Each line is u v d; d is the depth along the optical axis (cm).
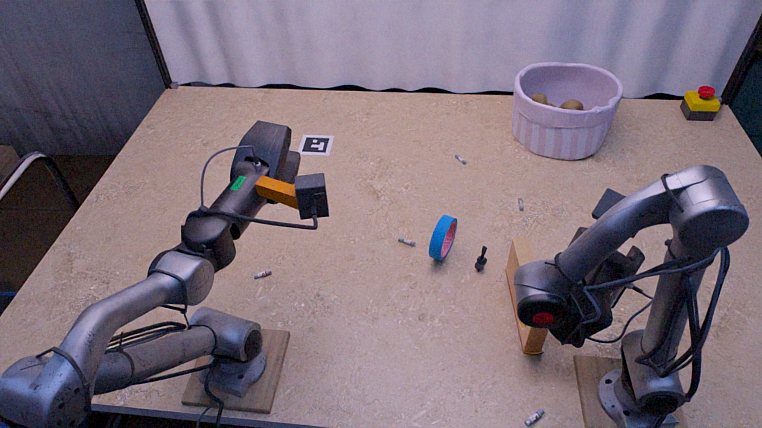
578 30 145.0
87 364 55.9
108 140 262.6
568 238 117.3
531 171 133.8
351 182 133.8
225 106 161.2
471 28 146.8
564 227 119.7
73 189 251.5
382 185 132.4
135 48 225.8
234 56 161.5
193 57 166.1
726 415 88.1
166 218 127.3
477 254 115.1
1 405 53.6
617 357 96.3
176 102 163.9
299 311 106.5
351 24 152.2
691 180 56.9
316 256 116.7
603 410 88.0
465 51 151.4
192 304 72.6
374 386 94.3
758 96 167.3
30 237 229.8
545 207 124.5
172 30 159.9
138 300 64.2
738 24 138.5
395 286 109.9
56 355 55.0
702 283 107.2
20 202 246.4
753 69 161.1
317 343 101.1
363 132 148.7
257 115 157.0
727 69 147.8
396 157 140.1
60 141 265.1
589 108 138.4
